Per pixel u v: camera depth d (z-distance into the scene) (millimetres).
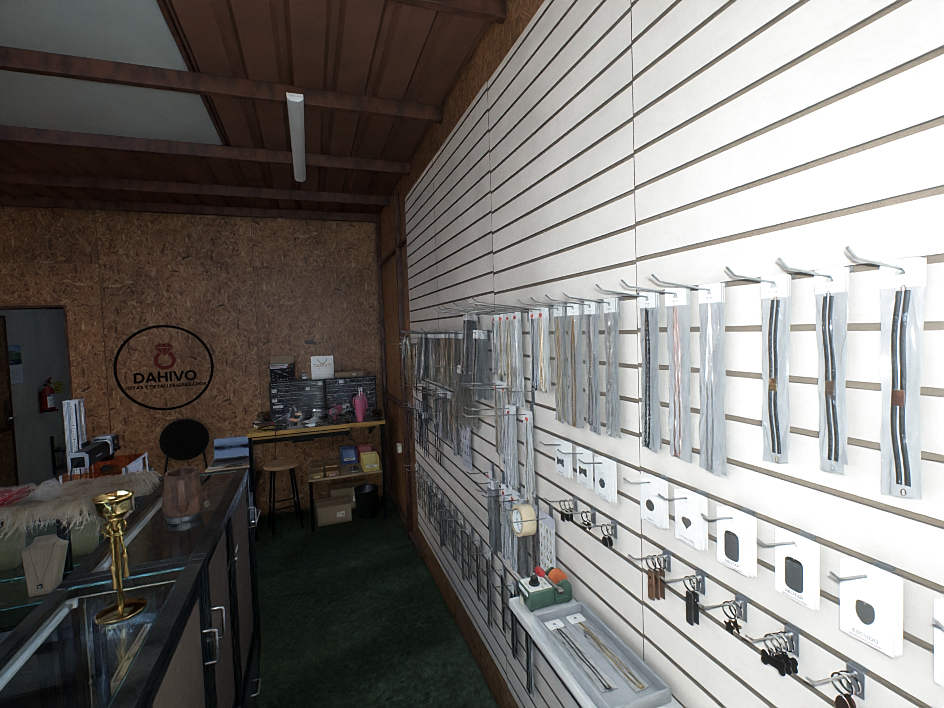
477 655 2368
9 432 4656
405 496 4108
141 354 4098
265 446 4467
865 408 612
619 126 1061
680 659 955
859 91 601
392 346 4374
